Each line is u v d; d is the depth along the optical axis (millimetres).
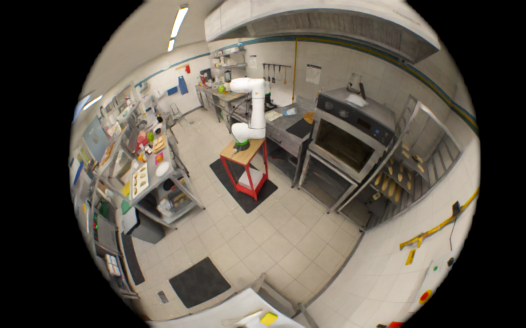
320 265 1127
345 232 1378
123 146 888
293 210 1636
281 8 355
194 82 3166
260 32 1252
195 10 469
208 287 869
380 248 706
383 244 708
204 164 2160
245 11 478
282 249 1294
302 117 1483
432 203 359
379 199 1185
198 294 759
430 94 394
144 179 843
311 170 1475
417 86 490
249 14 489
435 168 427
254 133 1060
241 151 1217
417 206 543
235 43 1870
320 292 855
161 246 1091
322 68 1212
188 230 1358
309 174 1552
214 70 3174
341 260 1131
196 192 1773
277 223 1519
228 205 1668
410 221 538
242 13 504
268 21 990
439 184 344
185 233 1320
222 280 973
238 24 606
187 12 432
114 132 583
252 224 1505
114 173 844
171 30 692
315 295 857
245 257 1215
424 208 435
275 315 320
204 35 1817
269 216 1582
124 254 634
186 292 725
